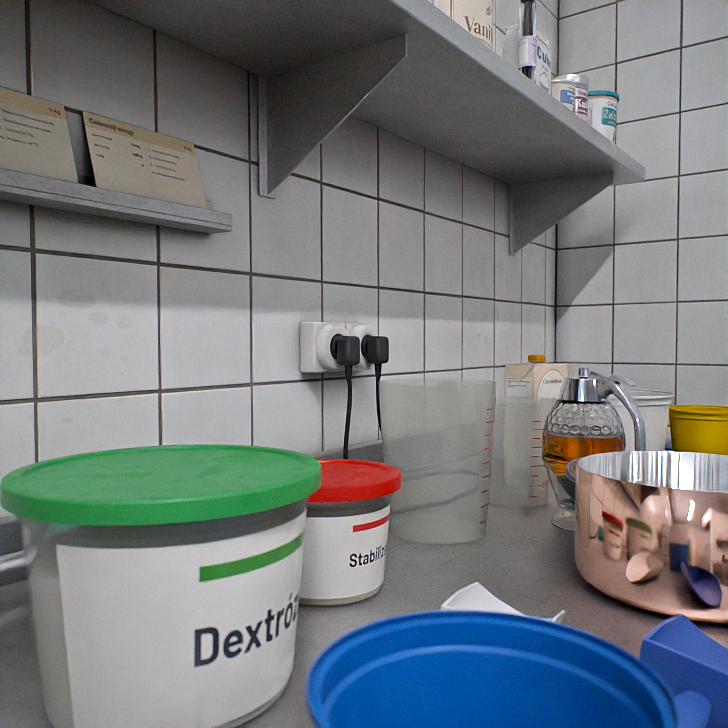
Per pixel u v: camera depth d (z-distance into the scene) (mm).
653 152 1671
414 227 1256
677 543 547
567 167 1425
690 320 1634
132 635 375
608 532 590
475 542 779
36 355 691
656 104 1664
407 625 314
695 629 489
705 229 1609
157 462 488
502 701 312
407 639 313
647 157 1680
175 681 382
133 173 755
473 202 1440
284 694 446
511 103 1040
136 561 369
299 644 519
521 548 756
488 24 1009
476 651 316
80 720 388
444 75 929
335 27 786
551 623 309
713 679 395
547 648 306
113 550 368
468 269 1428
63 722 398
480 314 1476
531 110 1072
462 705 315
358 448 1104
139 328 786
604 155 1334
